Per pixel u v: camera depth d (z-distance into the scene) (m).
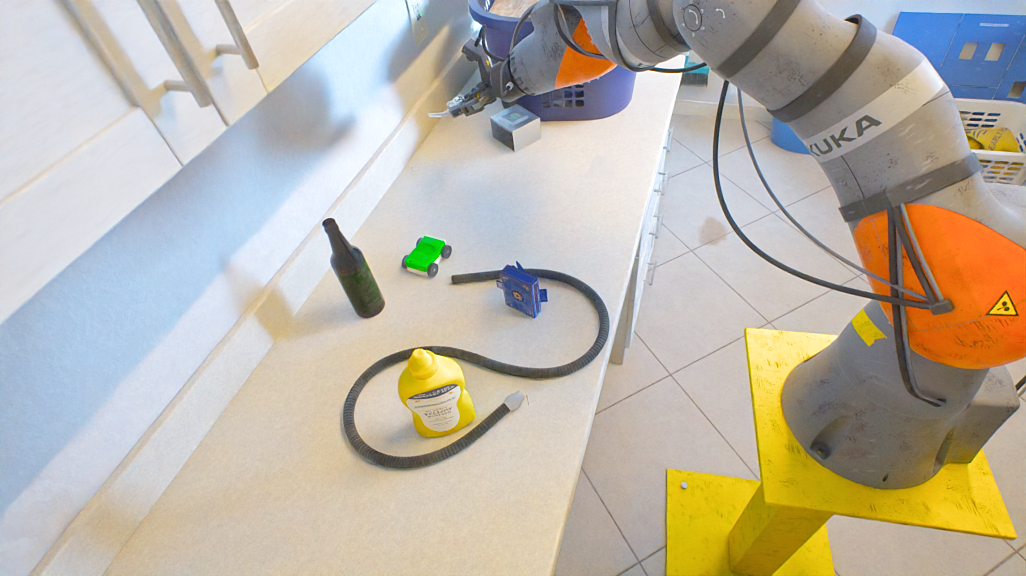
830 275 2.129
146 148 0.394
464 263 1.088
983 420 0.747
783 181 2.528
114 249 0.703
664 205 2.497
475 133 1.403
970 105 2.365
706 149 2.749
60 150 0.347
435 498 0.776
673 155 2.743
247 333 0.927
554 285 1.026
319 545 0.748
